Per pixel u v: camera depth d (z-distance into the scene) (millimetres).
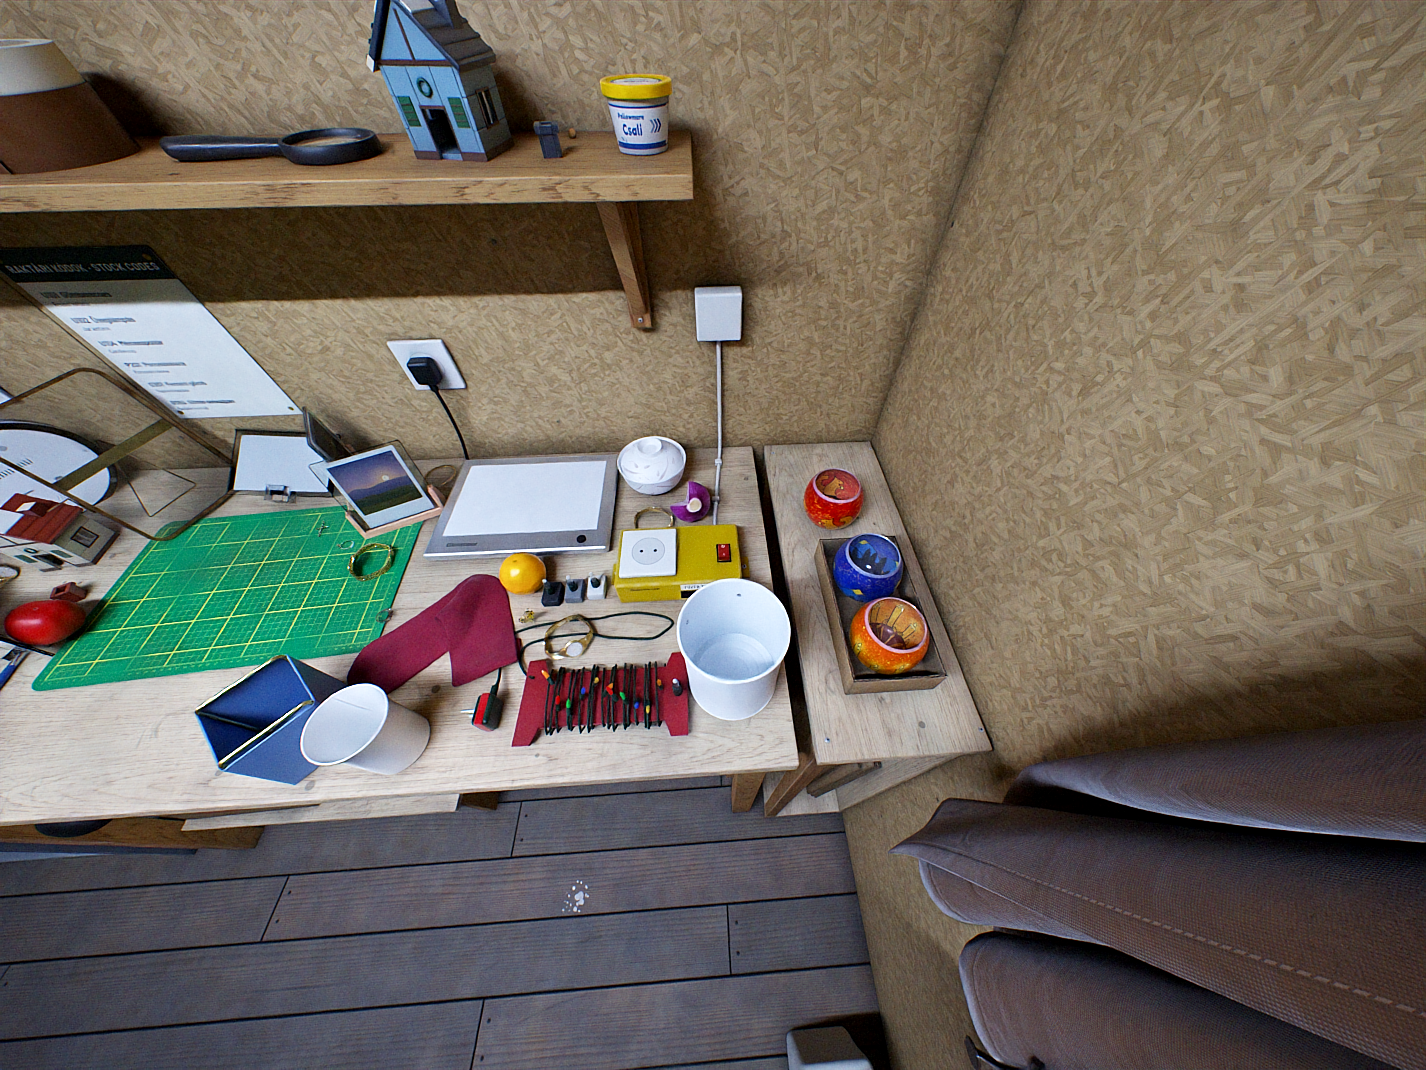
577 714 557
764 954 1090
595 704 564
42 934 1110
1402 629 220
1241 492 283
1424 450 211
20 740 552
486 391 759
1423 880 126
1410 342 213
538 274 618
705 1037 1006
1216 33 285
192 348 667
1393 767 128
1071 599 421
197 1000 1039
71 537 689
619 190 404
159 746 548
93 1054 987
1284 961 143
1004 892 250
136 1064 979
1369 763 133
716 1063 982
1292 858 155
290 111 475
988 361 526
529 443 855
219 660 612
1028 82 443
